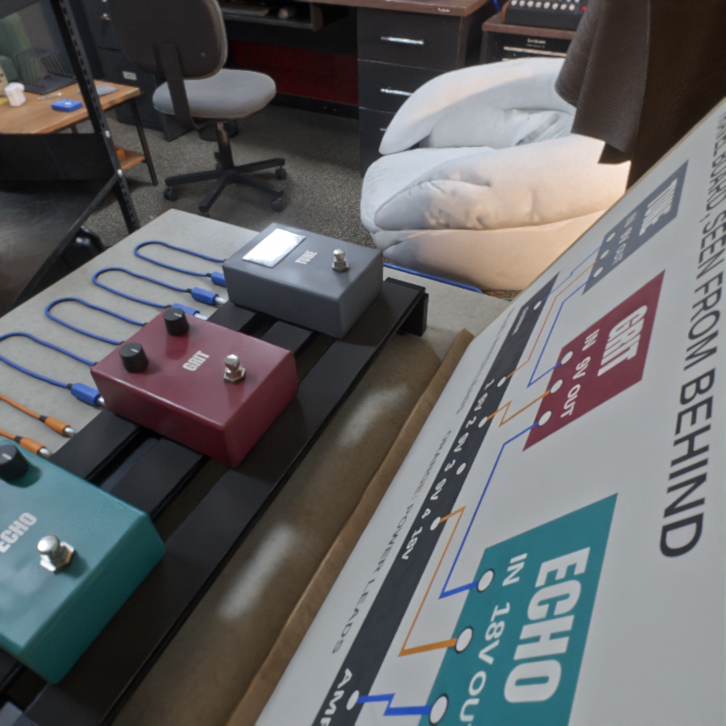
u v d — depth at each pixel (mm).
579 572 149
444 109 1730
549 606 150
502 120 1738
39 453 468
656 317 215
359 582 323
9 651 270
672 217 277
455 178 1266
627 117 629
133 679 290
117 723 328
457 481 292
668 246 255
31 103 2185
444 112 1737
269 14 2344
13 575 282
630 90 624
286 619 370
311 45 2818
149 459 391
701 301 192
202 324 428
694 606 110
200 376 386
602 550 147
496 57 2019
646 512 142
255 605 377
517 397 299
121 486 375
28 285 787
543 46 1928
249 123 3133
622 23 611
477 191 1240
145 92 2937
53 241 892
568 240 1322
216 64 1869
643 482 151
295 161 2752
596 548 150
